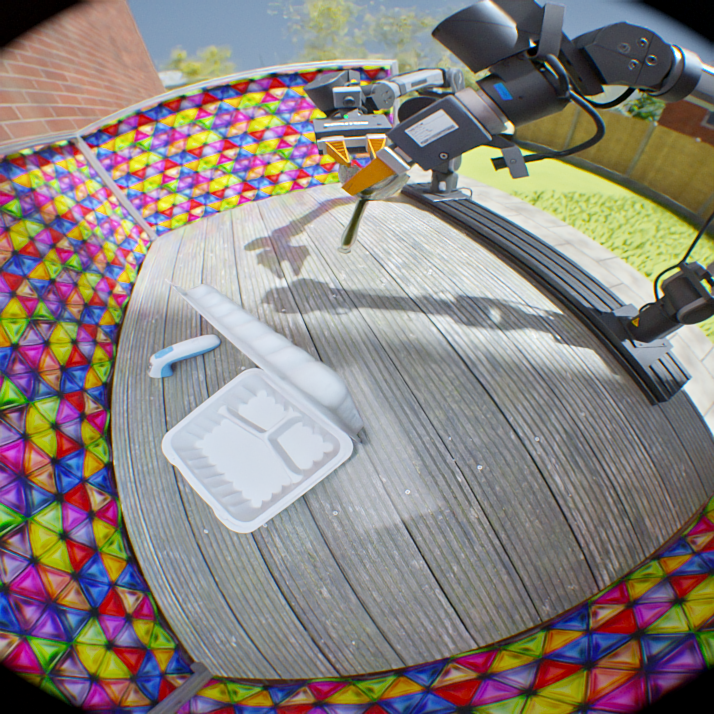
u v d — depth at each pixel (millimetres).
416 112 125
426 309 445
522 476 282
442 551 239
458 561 228
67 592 95
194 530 267
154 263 658
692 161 1523
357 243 576
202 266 598
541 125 3679
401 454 318
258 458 327
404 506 280
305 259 557
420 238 571
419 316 438
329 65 356
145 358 445
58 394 282
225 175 676
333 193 787
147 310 528
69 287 363
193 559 239
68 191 340
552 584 183
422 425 338
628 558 174
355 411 201
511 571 208
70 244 365
